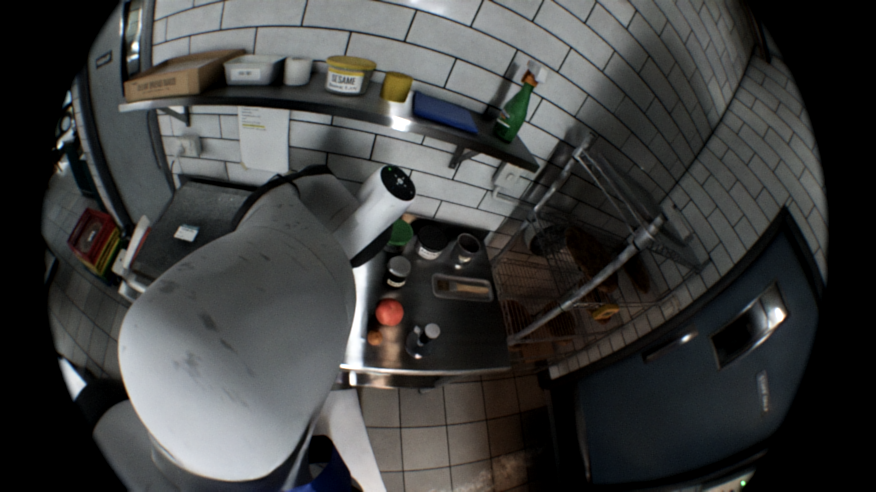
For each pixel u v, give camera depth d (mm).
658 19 333
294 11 385
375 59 550
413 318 777
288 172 786
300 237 130
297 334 80
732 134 490
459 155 809
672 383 743
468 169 867
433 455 1132
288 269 98
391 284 794
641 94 589
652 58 465
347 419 560
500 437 1314
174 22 213
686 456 402
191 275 58
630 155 807
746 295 447
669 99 570
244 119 593
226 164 709
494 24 483
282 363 66
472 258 1043
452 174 879
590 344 1312
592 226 1151
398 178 381
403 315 772
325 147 745
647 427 760
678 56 413
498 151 534
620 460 796
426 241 910
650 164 835
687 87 499
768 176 299
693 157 768
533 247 1185
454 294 889
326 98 433
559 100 658
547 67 574
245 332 59
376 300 772
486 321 862
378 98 508
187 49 323
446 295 873
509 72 597
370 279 814
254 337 61
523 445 1297
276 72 416
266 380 56
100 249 513
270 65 375
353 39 494
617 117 682
